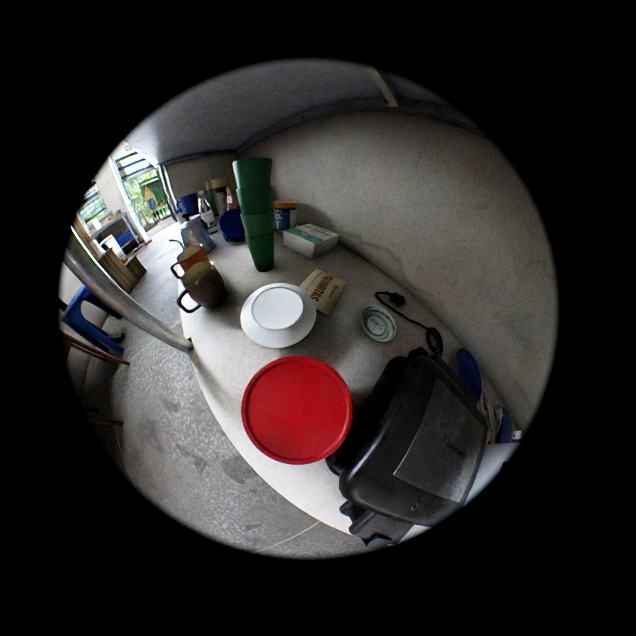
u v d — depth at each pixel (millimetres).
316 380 116
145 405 221
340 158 251
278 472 95
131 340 361
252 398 98
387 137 126
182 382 357
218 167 504
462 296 220
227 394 157
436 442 56
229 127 172
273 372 116
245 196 164
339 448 103
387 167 192
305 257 397
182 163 303
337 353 223
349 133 169
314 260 391
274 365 120
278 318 175
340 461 87
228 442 270
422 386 100
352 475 53
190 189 487
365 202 310
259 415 90
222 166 517
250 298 199
